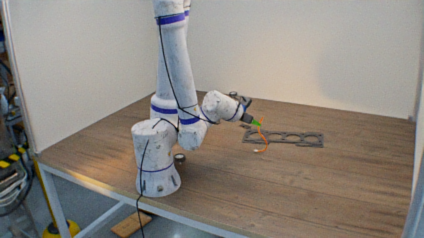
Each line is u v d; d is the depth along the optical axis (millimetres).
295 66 2346
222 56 2603
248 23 2408
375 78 2094
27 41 1822
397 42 1947
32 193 3187
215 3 2478
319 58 2242
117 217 2832
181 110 1470
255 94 2575
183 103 1453
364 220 1268
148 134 1448
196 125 1494
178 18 1336
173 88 1456
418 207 925
